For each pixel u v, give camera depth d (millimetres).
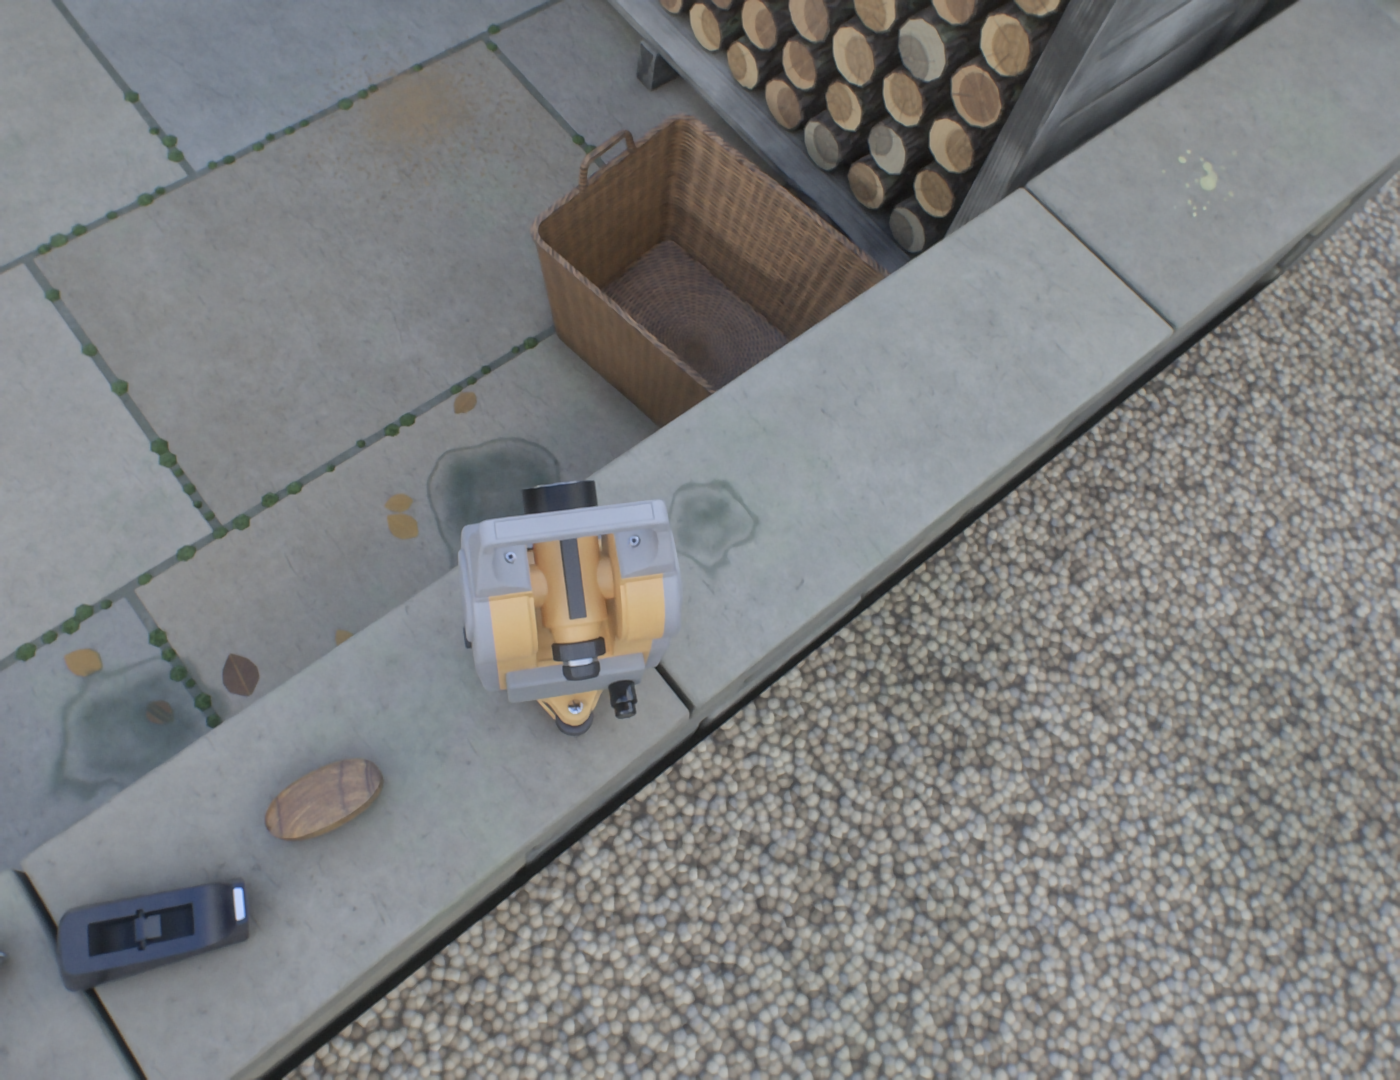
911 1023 1360
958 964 1393
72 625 1535
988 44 1440
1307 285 1899
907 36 1542
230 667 1538
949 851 1448
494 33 2055
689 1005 1341
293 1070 1268
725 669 1034
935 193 1682
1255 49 1447
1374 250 1948
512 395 1756
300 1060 1360
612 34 2087
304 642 1563
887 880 1425
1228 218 1325
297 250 1822
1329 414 1796
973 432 1167
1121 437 1734
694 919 1380
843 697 1516
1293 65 1443
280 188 1867
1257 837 1501
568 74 2036
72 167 1838
